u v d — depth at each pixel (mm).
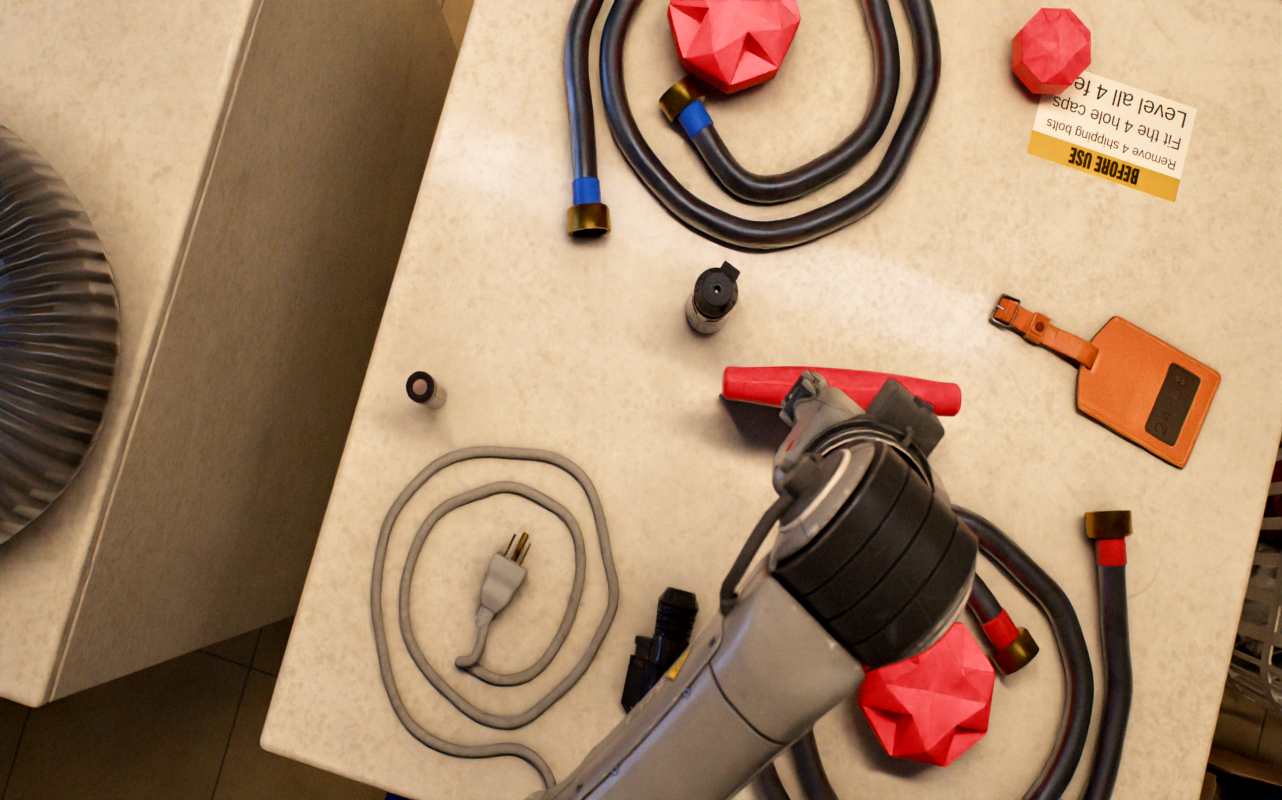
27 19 939
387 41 1327
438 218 930
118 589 993
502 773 899
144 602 1058
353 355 1546
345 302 1442
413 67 1461
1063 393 931
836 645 499
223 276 1037
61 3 940
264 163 1062
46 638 906
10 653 905
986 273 937
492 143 935
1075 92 949
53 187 862
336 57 1175
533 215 932
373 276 1539
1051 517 924
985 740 910
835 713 908
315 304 1324
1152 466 929
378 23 1278
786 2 904
